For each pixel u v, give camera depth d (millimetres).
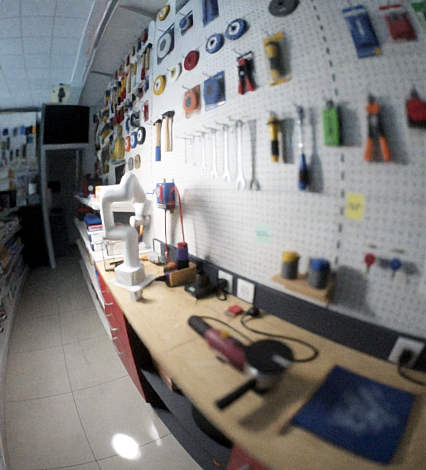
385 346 377
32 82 3586
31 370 1082
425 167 314
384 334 386
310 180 594
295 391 372
